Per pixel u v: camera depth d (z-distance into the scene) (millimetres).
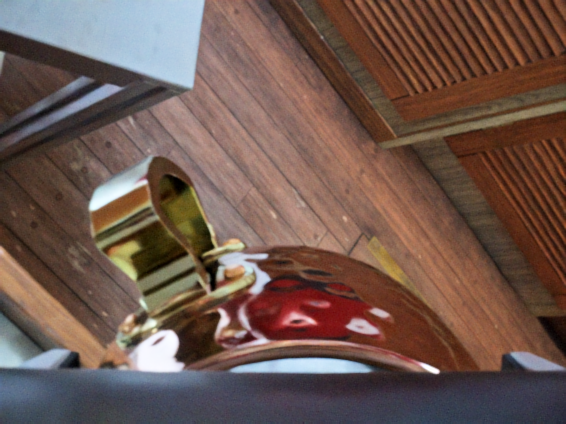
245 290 144
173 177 179
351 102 1770
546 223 1816
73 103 774
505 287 2081
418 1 1443
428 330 143
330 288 144
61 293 1334
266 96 1648
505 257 2020
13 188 1300
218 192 1552
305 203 1685
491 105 1555
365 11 1534
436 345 139
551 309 2074
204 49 1564
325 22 1639
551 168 1679
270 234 1620
